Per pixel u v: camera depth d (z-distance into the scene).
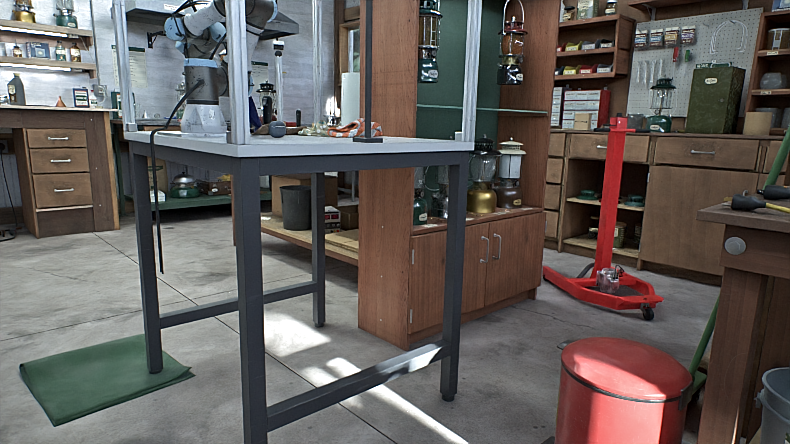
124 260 3.371
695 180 3.094
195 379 1.872
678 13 3.512
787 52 2.880
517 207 2.654
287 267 3.301
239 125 1.080
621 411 1.157
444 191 2.416
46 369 1.859
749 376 1.049
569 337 2.323
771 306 1.405
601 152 3.499
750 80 3.019
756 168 2.881
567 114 4.021
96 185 4.093
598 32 3.915
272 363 2.007
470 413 1.696
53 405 1.675
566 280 2.889
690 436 1.605
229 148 1.115
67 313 2.461
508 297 2.575
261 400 1.244
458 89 2.560
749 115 2.903
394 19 1.949
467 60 1.547
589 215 4.078
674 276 3.318
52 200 3.895
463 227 1.651
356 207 3.656
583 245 3.726
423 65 2.064
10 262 3.268
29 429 1.561
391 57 1.987
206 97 1.444
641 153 3.307
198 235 4.125
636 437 1.159
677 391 1.149
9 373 1.889
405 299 2.100
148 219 1.779
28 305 2.552
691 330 2.442
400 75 1.962
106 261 3.339
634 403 1.144
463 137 1.594
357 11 5.978
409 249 2.049
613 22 3.741
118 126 4.619
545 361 2.081
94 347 2.010
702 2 3.401
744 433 1.604
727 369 1.036
